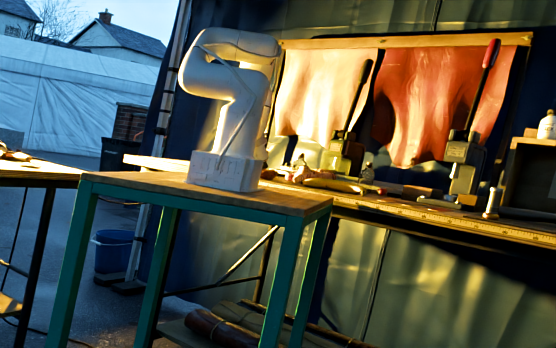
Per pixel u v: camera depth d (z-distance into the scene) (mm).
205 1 2449
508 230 919
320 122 1886
